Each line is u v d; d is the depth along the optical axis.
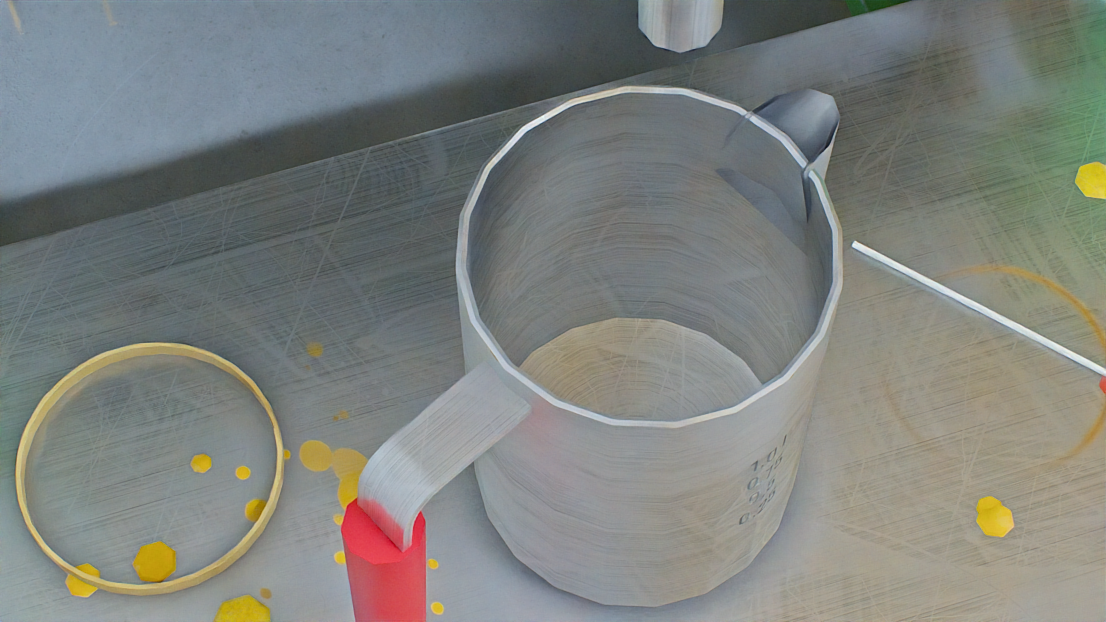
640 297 0.723
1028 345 0.737
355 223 0.759
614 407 0.724
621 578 0.672
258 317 0.744
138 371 0.736
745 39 1.260
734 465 0.606
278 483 0.712
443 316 0.743
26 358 0.738
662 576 0.670
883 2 1.123
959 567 0.704
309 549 0.709
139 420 0.728
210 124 1.238
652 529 0.634
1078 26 0.790
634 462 0.591
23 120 1.240
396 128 1.236
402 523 0.579
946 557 0.706
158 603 0.701
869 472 0.718
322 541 0.710
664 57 1.255
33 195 1.220
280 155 1.230
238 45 1.260
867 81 0.781
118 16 1.269
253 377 0.734
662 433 0.572
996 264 0.750
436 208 0.761
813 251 0.619
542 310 0.710
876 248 0.753
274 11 1.270
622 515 0.626
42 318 0.744
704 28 0.470
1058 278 0.748
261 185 0.765
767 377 0.718
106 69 1.254
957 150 0.769
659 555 0.653
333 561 0.707
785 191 0.621
